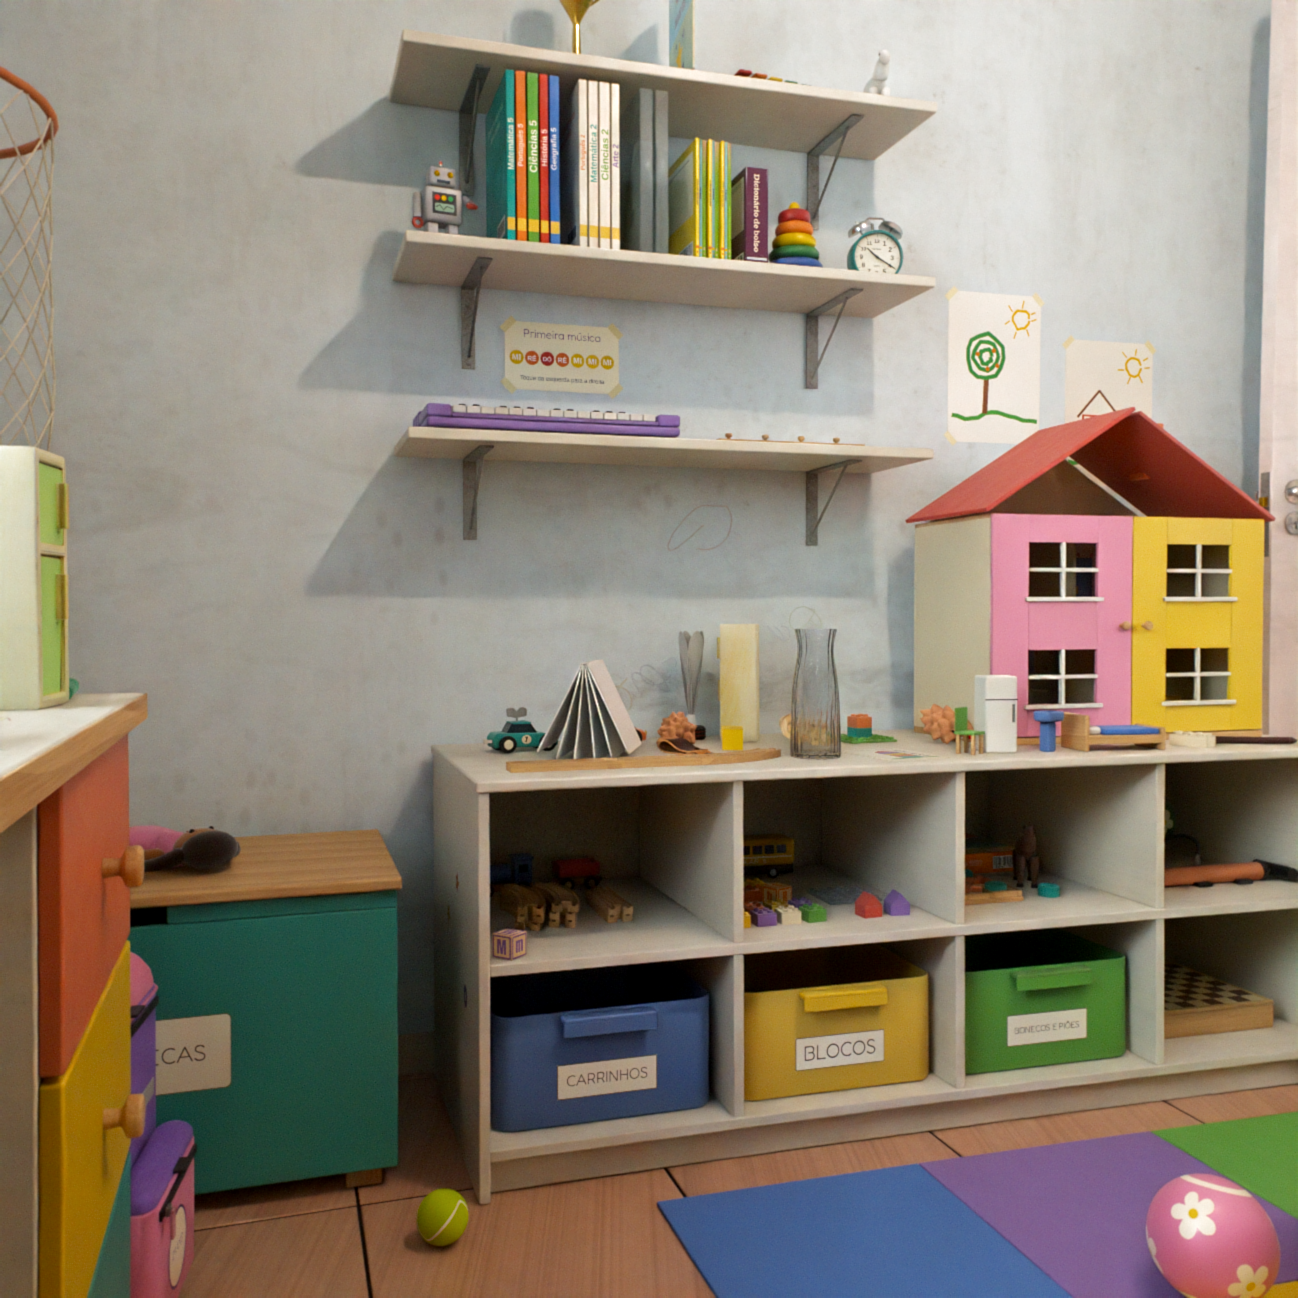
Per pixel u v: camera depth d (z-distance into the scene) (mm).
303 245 2074
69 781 856
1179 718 2208
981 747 1976
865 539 2398
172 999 1641
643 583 2266
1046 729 2001
